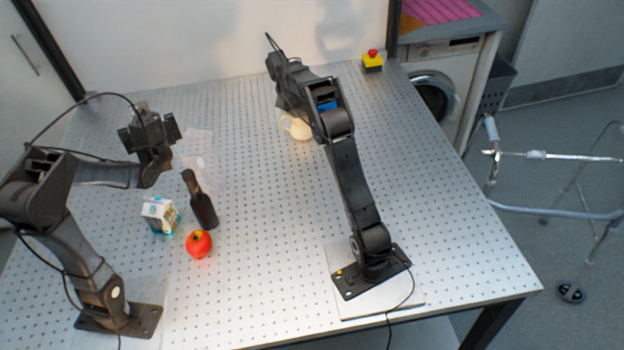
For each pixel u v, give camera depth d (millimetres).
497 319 990
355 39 1528
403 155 1179
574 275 1775
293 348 1406
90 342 822
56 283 948
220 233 1020
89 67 1430
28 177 628
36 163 626
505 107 2608
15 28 1374
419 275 897
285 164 1186
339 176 790
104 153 1282
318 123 760
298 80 847
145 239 1023
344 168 789
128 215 1085
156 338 818
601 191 2102
